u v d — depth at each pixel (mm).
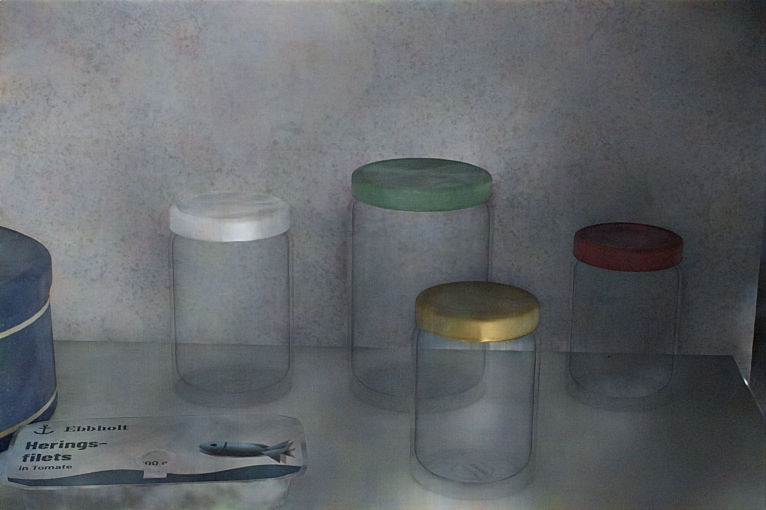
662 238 872
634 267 849
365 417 862
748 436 842
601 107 926
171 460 750
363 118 933
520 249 954
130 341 982
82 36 925
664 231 886
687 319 963
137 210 956
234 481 732
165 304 973
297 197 949
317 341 977
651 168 935
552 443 830
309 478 785
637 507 757
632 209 943
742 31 909
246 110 934
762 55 913
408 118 932
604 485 780
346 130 936
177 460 754
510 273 958
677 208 942
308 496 765
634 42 913
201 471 742
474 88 925
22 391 817
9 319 800
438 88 926
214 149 942
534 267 957
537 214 947
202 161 945
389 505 756
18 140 945
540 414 869
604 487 778
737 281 954
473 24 914
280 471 743
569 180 940
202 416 807
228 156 943
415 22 915
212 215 854
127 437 780
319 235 956
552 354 963
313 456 811
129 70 930
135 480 731
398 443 828
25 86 935
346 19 916
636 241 867
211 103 934
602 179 939
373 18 915
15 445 769
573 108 926
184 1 916
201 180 948
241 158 943
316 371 930
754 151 930
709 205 941
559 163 937
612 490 775
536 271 957
